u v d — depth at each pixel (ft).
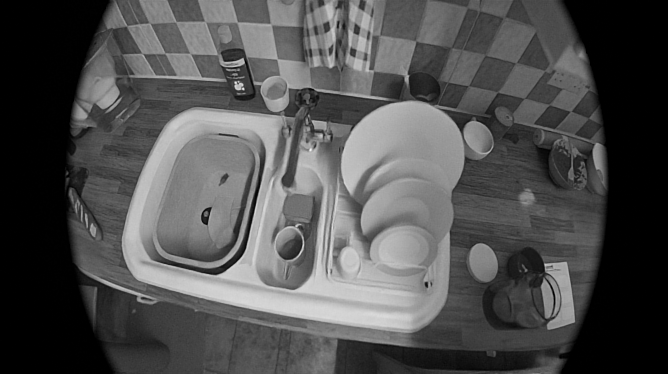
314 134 2.217
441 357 4.278
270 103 2.429
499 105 2.475
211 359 4.149
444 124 1.490
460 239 2.075
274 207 2.357
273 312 1.817
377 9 1.898
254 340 4.317
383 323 1.782
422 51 2.139
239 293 1.806
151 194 2.189
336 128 2.408
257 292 1.814
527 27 1.764
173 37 2.273
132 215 2.002
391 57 2.236
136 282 1.843
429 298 1.840
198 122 2.452
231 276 1.892
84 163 2.252
